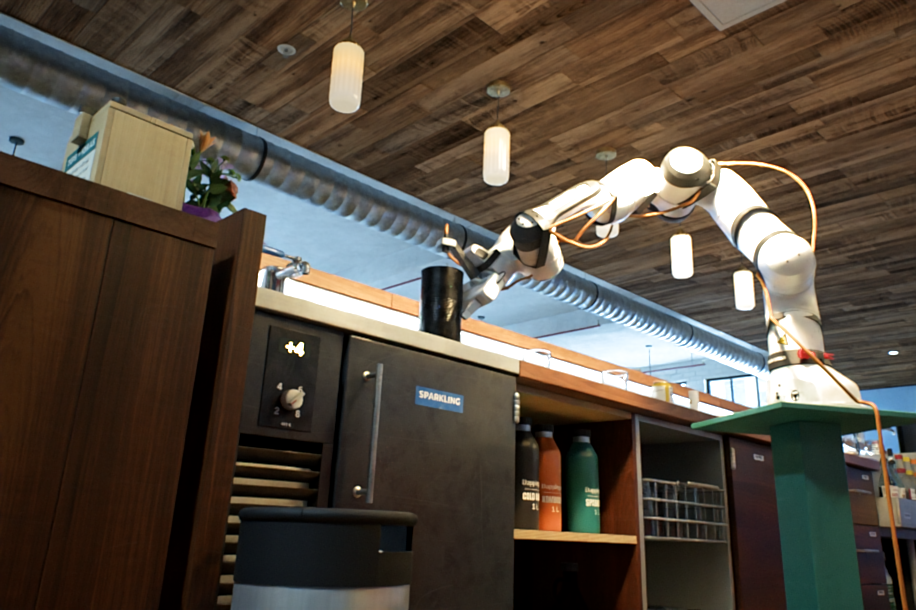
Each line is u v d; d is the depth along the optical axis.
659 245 5.623
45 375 0.937
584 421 2.130
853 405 1.487
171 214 1.091
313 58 3.560
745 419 1.581
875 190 4.671
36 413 0.922
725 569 2.283
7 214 0.942
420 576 1.365
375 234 7.503
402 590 0.987
